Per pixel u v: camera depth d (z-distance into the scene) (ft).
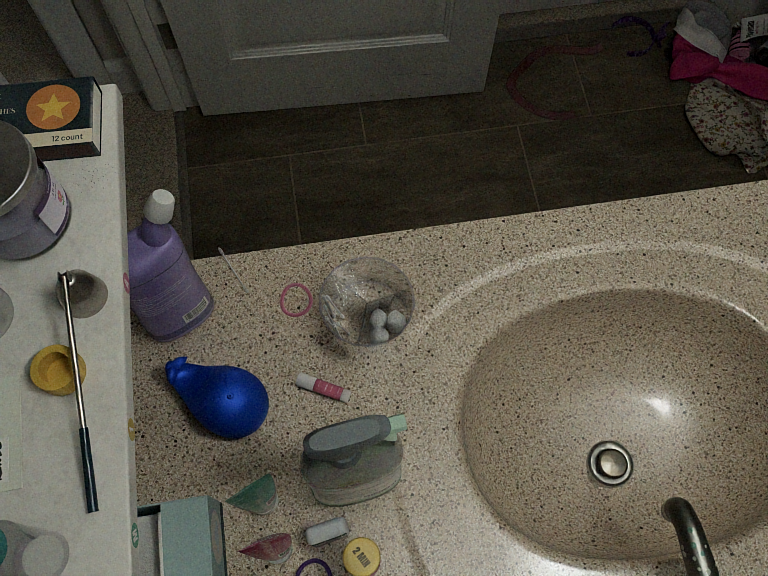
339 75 6.351
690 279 3.224
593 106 6.792
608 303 3.280
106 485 1.648
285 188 6.456
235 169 6.520
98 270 1.835
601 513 3.289
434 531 2.836
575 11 7.188
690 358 3.431
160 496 2.861
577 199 6.442
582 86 6.875
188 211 6.355
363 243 3.257
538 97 6.823
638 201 3.345
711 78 6.846
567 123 6.723
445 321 3.144
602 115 6.758
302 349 3.080
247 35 5.796
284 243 6.265
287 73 6.252
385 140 6.641
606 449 3.398
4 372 1.739
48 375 1.730
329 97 6.616
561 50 7.013
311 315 3.134
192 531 2.566
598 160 6.586
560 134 6.680
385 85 6.546
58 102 1.930
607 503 3.314
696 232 3.291
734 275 3.232
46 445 1.678
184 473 2.893
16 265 1.837
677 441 3.407
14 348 1.760
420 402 3.016
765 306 3.181
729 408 3.363
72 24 5.932
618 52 7.015
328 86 6.472
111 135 1.976
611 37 7.078
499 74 6.912
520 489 3.287
